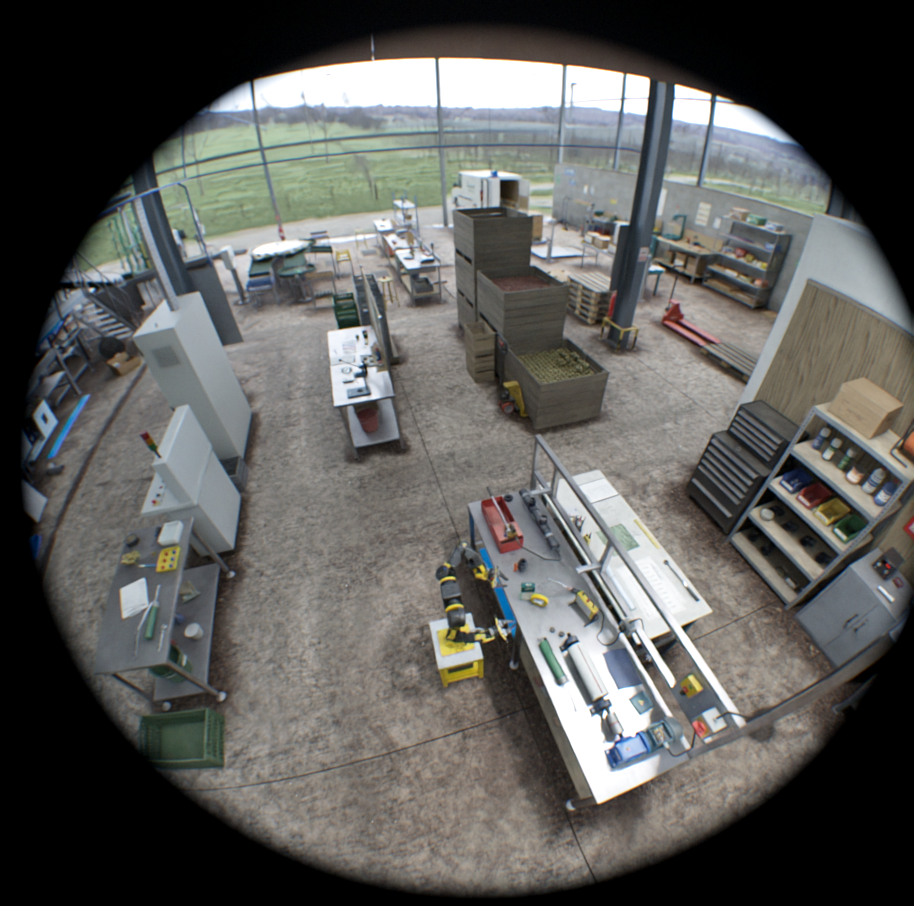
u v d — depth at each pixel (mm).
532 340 5966
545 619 2524
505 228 5983
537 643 2406
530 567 2820
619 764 1865
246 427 5345
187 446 3391
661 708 2087
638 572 2085
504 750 2644
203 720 2695
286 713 2814
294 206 24013
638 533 3004
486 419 5655
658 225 11689
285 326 8414
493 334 5922
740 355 6832
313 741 2671
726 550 3888
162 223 4154
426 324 8248
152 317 3903
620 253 6426
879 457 2335
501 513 2931
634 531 3019
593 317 8023
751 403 3606
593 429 5439
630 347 7330
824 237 2654
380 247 13689
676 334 7792
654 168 5220
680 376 6515
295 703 2875
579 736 1998
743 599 3466
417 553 3949
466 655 2740
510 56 3800
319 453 5142
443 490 4602
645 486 4601
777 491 3241
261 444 5307
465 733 2736
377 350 4428
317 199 25504
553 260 11883
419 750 2647
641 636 2165
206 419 4390
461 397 6102
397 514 4337
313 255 13271
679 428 5433
